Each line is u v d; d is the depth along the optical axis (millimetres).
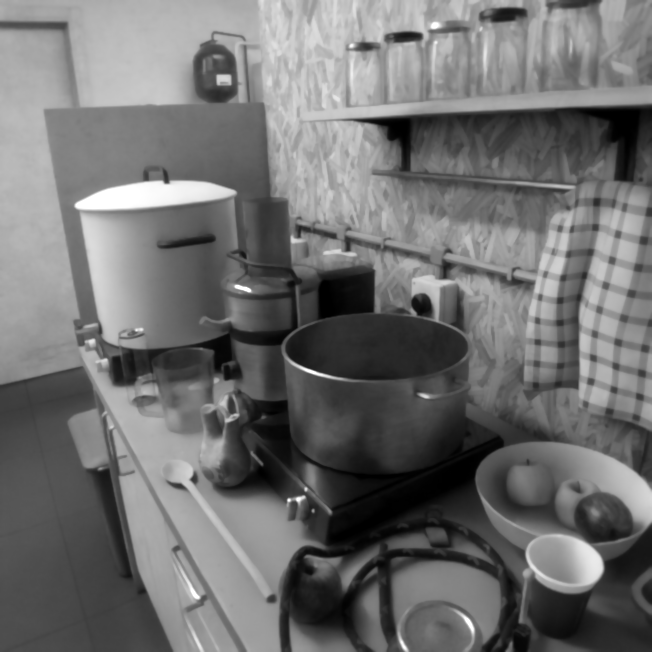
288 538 777
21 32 3038
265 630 630
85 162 1418
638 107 665
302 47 1392
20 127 3167
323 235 1496
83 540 2102
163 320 1235
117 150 1452
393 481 786
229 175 1632
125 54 3265
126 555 1885
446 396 735
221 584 699
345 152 1330
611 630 605
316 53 1345
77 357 3696
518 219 940
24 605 1798
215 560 740
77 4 3059
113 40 3209
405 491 795
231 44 3576
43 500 2347
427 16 1014
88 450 1777
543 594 583
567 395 928
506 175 942
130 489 1504
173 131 1514
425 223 1143
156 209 1153
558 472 839
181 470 940
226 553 752
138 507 1443
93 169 1433
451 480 844
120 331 1153
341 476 802
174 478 921
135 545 1713
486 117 951
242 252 1180
